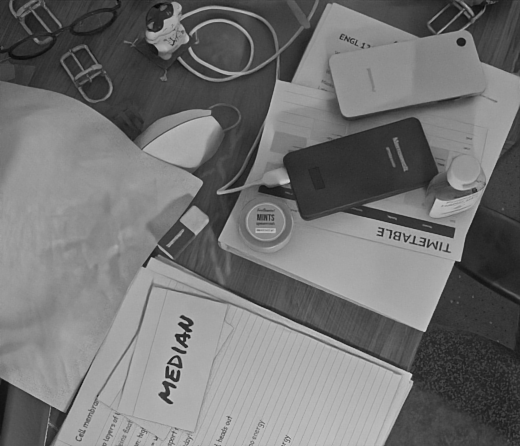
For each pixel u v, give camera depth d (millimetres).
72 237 1076
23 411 1019
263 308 1051
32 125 1038
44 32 1097
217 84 1120
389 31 1098
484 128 1066
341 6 1107
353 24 1101
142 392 1027
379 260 1033
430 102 1068
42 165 1049
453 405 1334
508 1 1141
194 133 1065
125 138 1061
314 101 1078
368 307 1051
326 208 1030
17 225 1038
